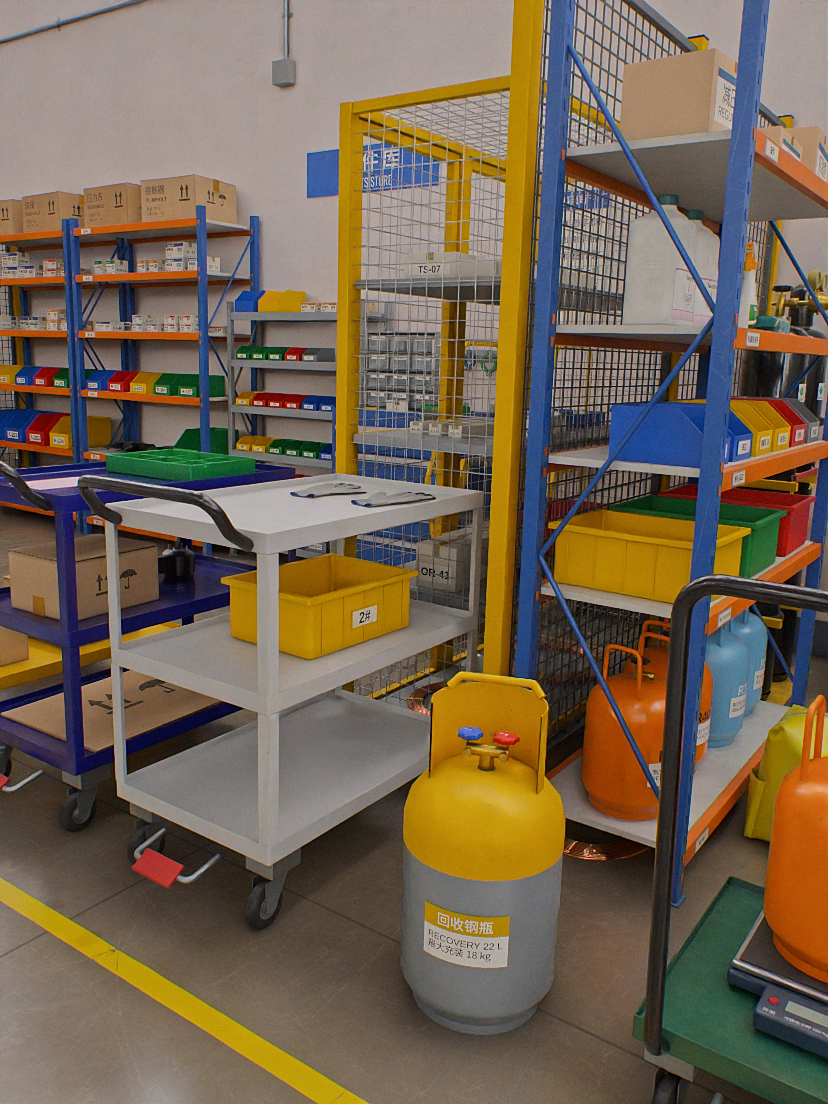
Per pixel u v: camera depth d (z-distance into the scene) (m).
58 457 6.954
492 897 1.599
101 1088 1.538
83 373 5.892
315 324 5.299
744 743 2.724
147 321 5.620
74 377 5.933
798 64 3.657
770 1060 1.374
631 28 4.013
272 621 1.793
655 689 2.223
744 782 2.497
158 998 1.754
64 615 2.183
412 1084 1.566
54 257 6.613
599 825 2.233
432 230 4.751
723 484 1.950
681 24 3.890
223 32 5.369
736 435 2.249
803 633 2.967
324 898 2.093
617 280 2.592
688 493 3.024
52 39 6.264
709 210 2.676
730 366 1.863
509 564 2.252
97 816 2.429
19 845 2.277
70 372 5.925
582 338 2.236
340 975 1.835
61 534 2.140
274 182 5.317
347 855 2.275
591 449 2.335
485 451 2.445
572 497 2.542
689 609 1.174
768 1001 1.443
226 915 2.019
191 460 2.668
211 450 5.451
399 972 1.849
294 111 5.154
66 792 2.555
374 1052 1.635
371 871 2.208
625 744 2.192
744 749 2.681
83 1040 1.643
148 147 5.879
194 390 5.295
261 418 5.607
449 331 3.075
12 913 2.004
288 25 5.088
